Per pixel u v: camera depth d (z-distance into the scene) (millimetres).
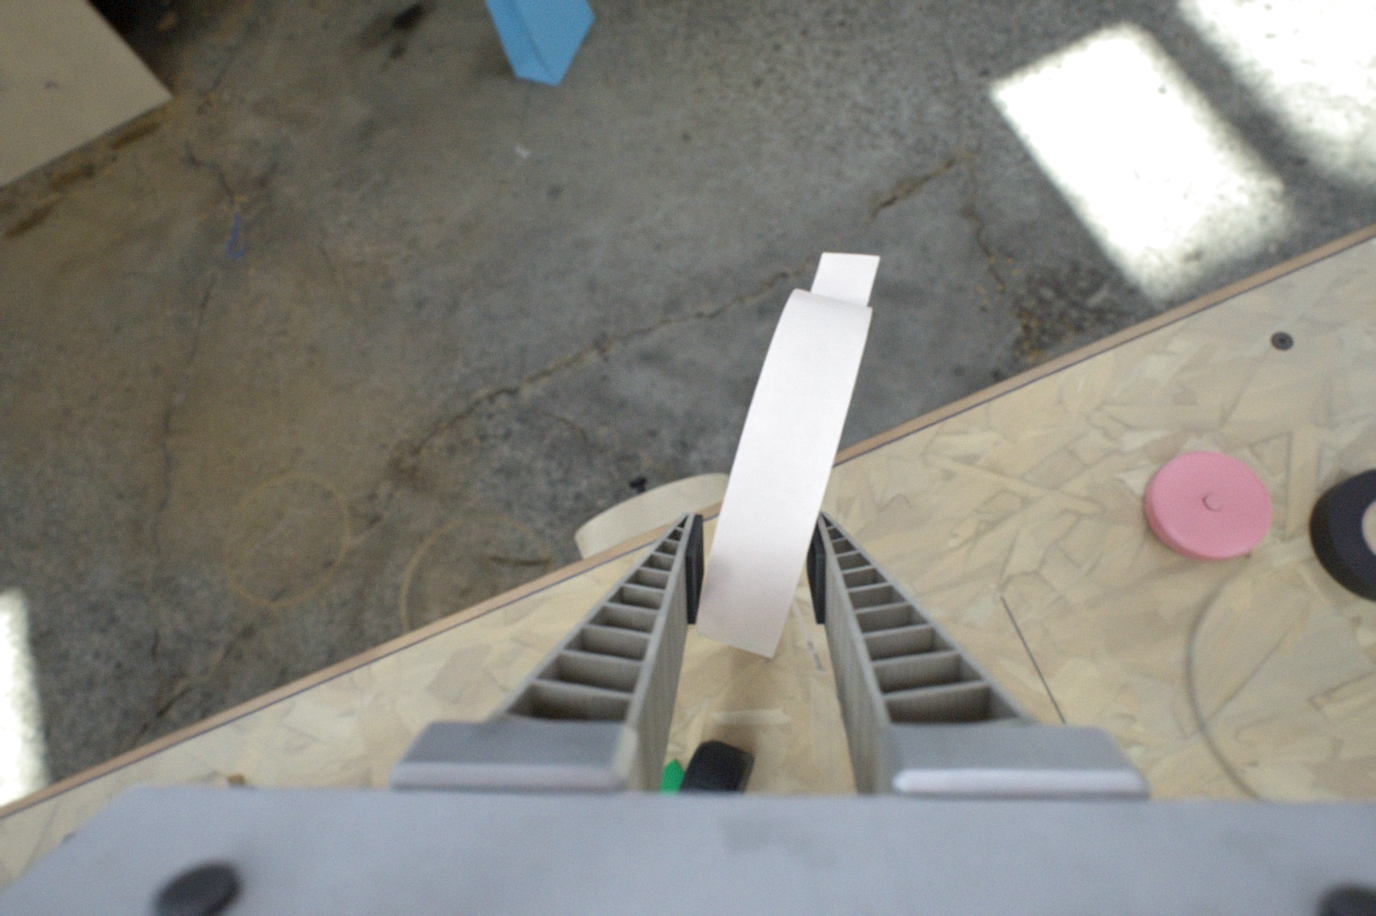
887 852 66
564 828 70
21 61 1735
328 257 1692
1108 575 353
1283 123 1451
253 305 1683
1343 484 335
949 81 1589
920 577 366
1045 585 356
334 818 72
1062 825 68
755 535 167
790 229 1540
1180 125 1482
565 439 1476
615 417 1474
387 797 75
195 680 1443
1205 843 66
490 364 1549
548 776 83
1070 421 377
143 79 1854
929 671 115
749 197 1576
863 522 377
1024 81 1563
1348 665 328
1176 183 1447
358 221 1709
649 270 1560
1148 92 1514
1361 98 1443
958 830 68
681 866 65
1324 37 1493
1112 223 1442
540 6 1610
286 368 1620
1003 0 1631
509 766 84
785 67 1662
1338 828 67
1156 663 339
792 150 1595
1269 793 319
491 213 1661
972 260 1462
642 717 103
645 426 1459
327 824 71
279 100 1857
